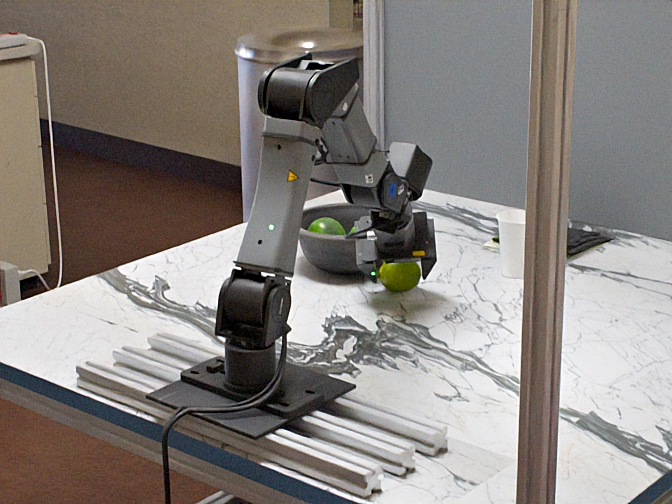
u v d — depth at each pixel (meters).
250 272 1.751
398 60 2.708
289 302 1.744
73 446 3.302
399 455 1.611
